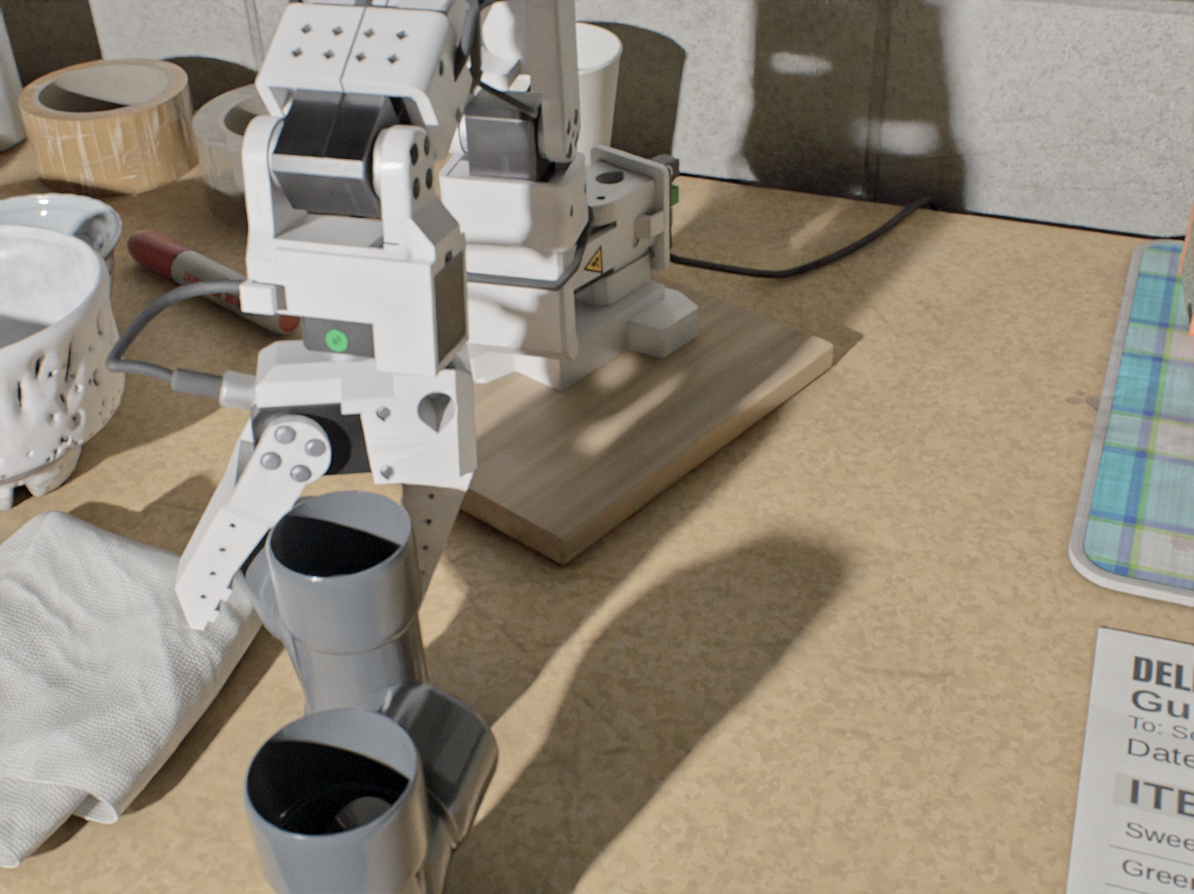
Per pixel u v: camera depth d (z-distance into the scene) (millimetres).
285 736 377
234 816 482
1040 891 447
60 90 900
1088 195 805
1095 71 767
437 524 479
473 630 551
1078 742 495
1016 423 647
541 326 612
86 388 591
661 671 530
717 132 868
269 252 434
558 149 567
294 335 731
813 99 834
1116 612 546
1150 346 684
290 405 450
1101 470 608
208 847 472
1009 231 793
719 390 651
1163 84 758
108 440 662
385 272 426
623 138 894
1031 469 620
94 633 526
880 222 807
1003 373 680
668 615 554
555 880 456
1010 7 765
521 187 574
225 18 954
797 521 597
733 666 530
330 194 425
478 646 544
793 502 607
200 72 986
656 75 862
